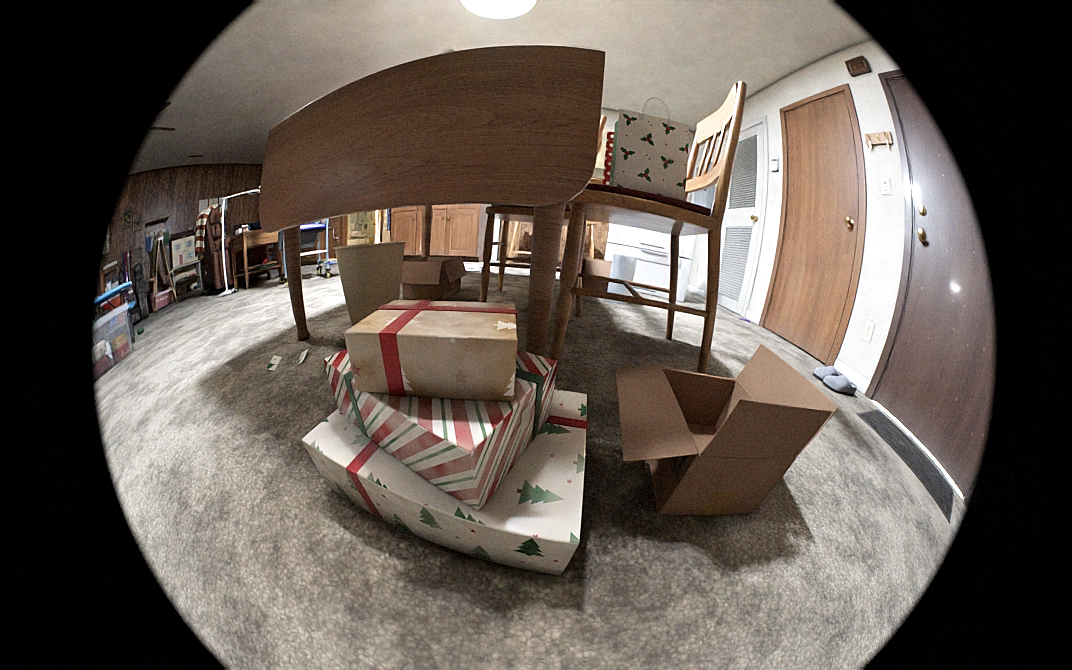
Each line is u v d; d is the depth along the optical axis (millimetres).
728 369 770
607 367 697
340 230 3195
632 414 327
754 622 103
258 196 2429
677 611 152
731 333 1268
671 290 913
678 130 466
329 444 213
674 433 273
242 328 625
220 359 393
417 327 195
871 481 206
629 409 339
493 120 330
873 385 573
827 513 202
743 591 149
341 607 109
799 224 1140
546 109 319
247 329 626
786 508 247
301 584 106
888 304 476
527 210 961
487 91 303
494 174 374
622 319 1191
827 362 956
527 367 279
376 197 386
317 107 269
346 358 244
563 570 201
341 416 259
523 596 181
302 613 76
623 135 500
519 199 391
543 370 277
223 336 523
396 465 217
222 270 1197
